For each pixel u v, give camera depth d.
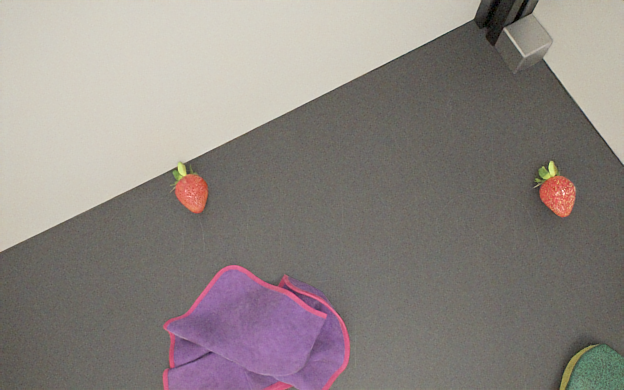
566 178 0.629
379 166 0.663
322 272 0.629
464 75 0.695
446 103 0.685
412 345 0.606
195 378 0.583
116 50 0.459
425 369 0.600
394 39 0.661
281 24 0.533
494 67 0.697
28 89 0.450
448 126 0.676
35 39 0.413
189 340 0.586
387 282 0.625
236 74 0.566
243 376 0.597
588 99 0.661
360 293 0.622
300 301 0.587
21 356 0.607
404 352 0.604
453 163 0.663
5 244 0.630
